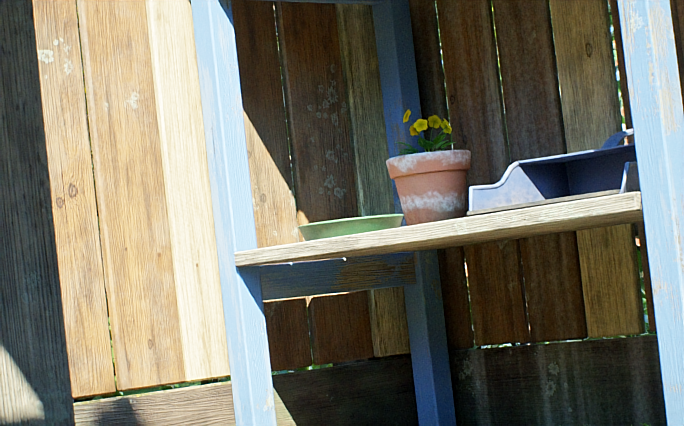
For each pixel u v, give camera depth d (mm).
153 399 2566
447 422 2854
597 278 2682
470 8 2848
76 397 2481
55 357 889
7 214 880
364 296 2869
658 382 2600
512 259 2806
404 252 2876
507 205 2211
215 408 2639
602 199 2082
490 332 2849
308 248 2473
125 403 2532
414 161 2648
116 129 2580
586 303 2700
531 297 2781
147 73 2629
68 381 894
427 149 2689
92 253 2525
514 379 2812
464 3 2857
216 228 2632
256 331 2612
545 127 2744
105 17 2589
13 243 881
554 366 2749
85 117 2544
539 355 2771
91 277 2520
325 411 2783
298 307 2773
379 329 2882
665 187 2020
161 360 2587
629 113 2622
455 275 2900
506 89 2800
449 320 2915
